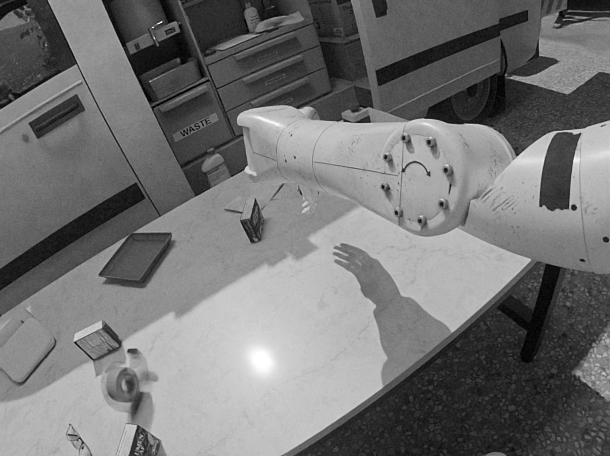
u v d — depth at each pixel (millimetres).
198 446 546
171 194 1511
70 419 635
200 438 558
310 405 562
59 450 580
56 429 620
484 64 2003
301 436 524
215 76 1695
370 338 630
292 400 578
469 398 1132
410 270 721
